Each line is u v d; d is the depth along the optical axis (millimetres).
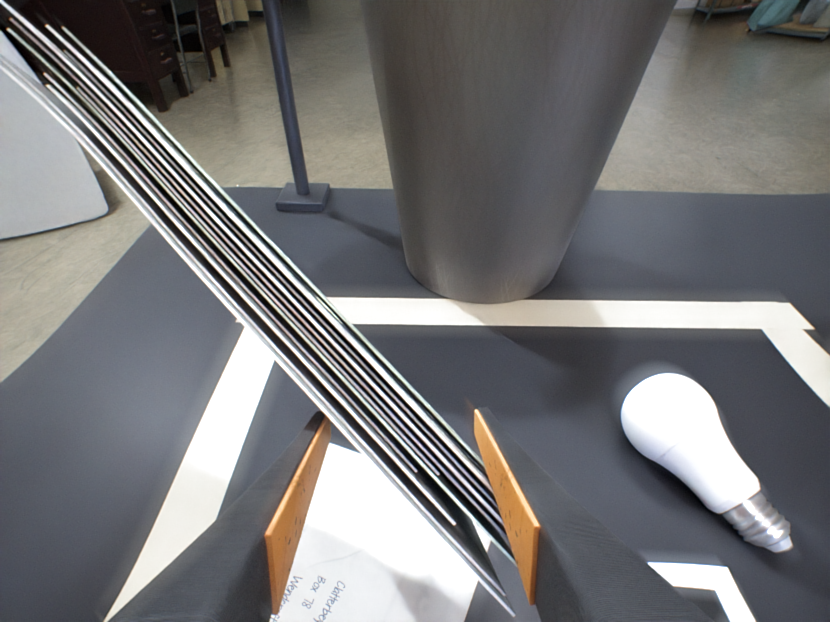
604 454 323
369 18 344
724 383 372
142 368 384
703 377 377
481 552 149
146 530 281
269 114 3562
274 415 348
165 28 3620
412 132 363
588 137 334
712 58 5195
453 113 330
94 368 383
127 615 62
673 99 3955
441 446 130
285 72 504
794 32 5599
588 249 524
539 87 301
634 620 60
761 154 3016
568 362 390
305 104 3751
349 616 243
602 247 527
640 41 293
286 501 94
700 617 61
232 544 77
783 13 5828
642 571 69
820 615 254
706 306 447
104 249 2113
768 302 452
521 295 447
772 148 3094
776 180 2707
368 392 145
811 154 2990
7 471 313
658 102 3875
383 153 2971
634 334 417
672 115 3614
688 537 278
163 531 280
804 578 265
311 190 609
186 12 4119
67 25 3315
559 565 74
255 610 75
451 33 295
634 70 310
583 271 491
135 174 147
